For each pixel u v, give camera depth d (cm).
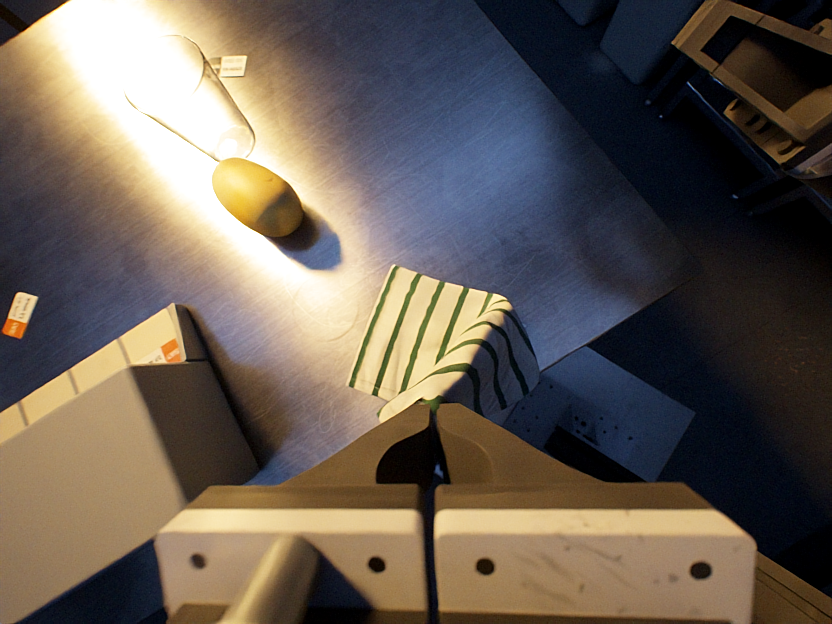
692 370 106.6
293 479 7.1
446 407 11.2
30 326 33.3
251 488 5.4
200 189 33.4
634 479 38.2
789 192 97.5
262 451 28.6
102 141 35.8
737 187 113.7
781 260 108.6
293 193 28.1
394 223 30.4
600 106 124.0
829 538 95.7
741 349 105.9
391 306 28.9
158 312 31.8
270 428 28.8
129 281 32.7
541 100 30.6
